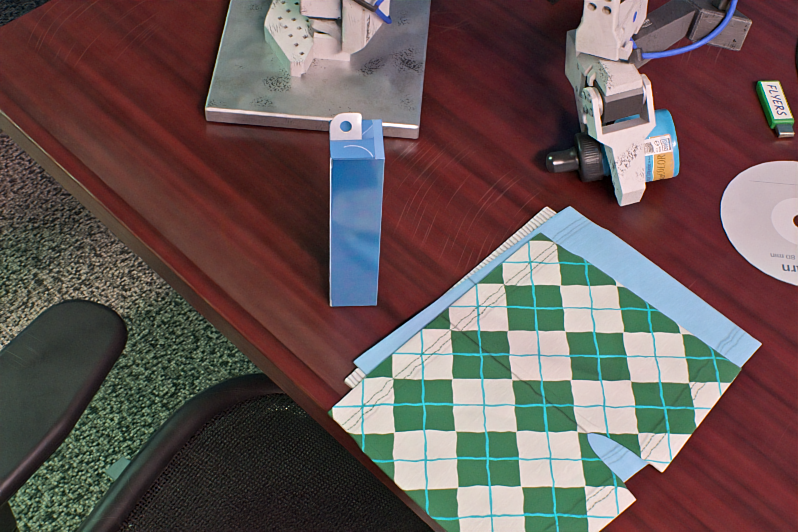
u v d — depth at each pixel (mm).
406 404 811
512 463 789
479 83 1003
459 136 967
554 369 833
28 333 1032
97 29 1021
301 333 850
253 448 1154
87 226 1847
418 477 784
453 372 828
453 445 794
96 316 1045
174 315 1758
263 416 1179
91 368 1015
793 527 778
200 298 867
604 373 832
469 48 1027
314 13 955
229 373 1704
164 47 1012
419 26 1019
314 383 826
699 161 962
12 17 2111
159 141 950
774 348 859
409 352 836
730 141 976
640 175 895
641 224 921
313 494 1135
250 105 957
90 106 969
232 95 962
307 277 878
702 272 896
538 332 850
